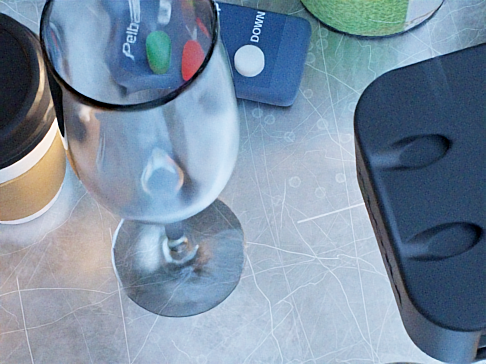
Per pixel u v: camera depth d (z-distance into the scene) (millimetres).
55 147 567
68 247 624
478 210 233
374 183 237
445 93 240
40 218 630
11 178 557
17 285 620
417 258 233
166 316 611
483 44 242
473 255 231
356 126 241
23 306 617
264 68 631
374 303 608
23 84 535
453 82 241
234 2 658
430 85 241
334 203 623
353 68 644
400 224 234
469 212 233
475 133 237
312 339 604
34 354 610
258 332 607
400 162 240
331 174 628
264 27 637
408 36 647
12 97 534
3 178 553
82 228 627
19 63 537
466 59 242
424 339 242
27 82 535
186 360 605
